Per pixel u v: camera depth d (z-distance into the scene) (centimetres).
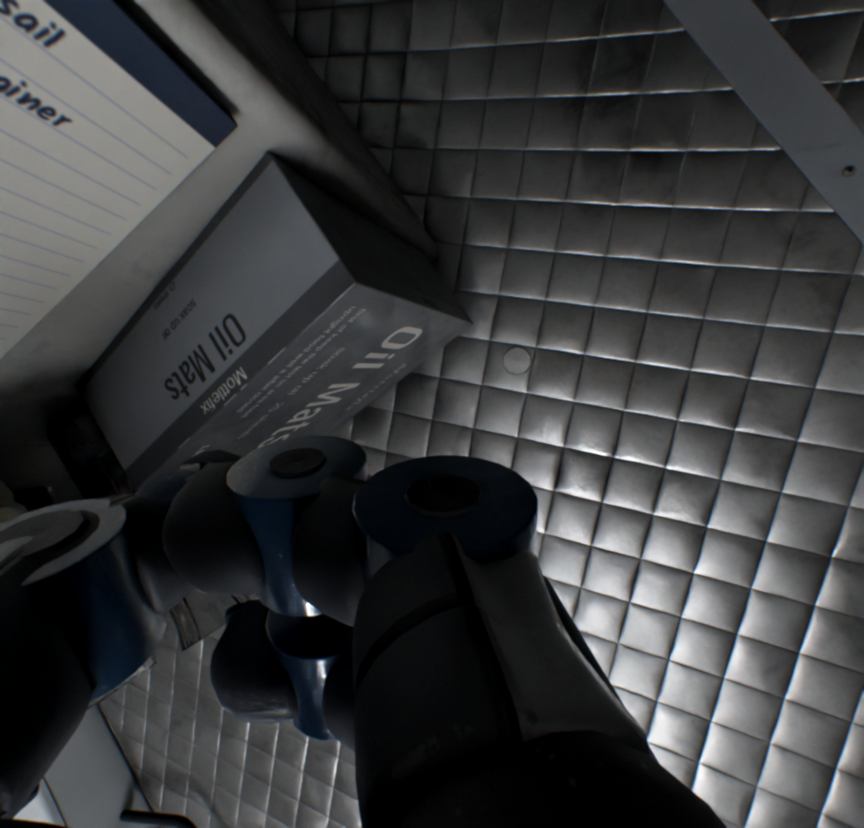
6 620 6.1
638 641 47.8
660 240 43.5
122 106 17.3
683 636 46.3
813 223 39.5
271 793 67.6
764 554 43.2
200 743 71.6
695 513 44.8
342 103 52.9
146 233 24.0
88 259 22.4
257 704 7.4
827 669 42.5
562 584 50.0
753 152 40.4
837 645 42.0
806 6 38.5
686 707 46.9
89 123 17.2
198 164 21.3
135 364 29.5
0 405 29.6
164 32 16.8
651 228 43.6
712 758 46.6
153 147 19.3
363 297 24.8
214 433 30.3
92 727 76.1
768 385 41.7
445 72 48.6
